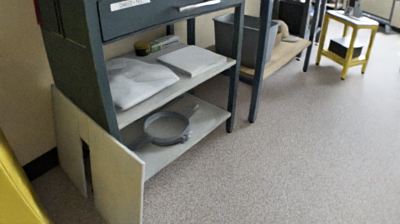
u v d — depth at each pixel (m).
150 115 1.092
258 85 1.176
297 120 1.334
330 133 1.237
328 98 1.529
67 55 0.634
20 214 0.366
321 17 2.206
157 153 0.949
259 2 1.882
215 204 0.905
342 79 1.748
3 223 0.339
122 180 0.643
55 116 0.915
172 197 0.931
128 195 0.643
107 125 0.632
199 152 1.137
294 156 1.107
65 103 0.803
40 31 0.773
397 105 1.470
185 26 1.360
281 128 1.278
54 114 0.919
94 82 0.570
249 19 1.355
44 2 0.629
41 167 0.970
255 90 1.201
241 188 0.966
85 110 0.714
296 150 1.139
